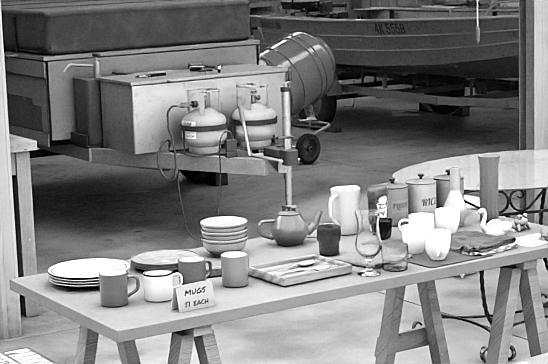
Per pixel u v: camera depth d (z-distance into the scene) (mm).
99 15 8795
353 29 12529
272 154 7919
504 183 5899
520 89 8271
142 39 8972
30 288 4334
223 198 9879
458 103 11922
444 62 11929
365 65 12668
